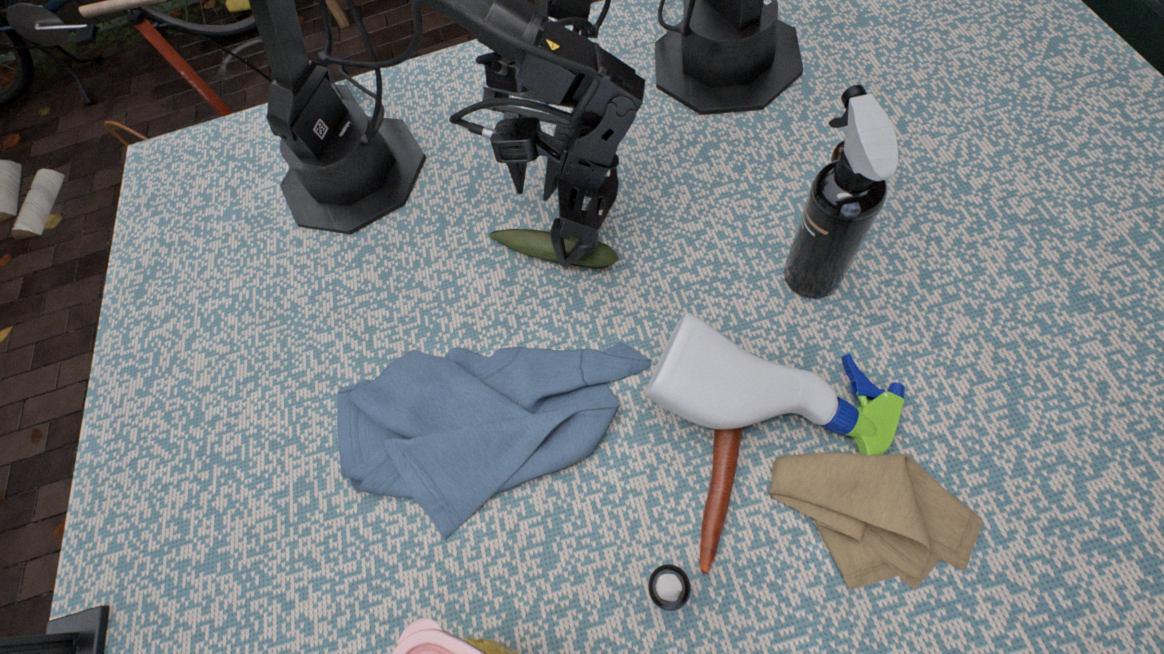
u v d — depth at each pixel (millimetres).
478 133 576
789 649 498
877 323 615
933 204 669
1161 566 486
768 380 532
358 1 2461
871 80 764
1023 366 574
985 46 761
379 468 611
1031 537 509
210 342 728
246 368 704
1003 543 510
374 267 744
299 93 652
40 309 1943
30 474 1667
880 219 670
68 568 623
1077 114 695
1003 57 749
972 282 620
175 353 729
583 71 472
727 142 752
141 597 598
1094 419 544
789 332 625
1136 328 575
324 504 614
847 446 564
